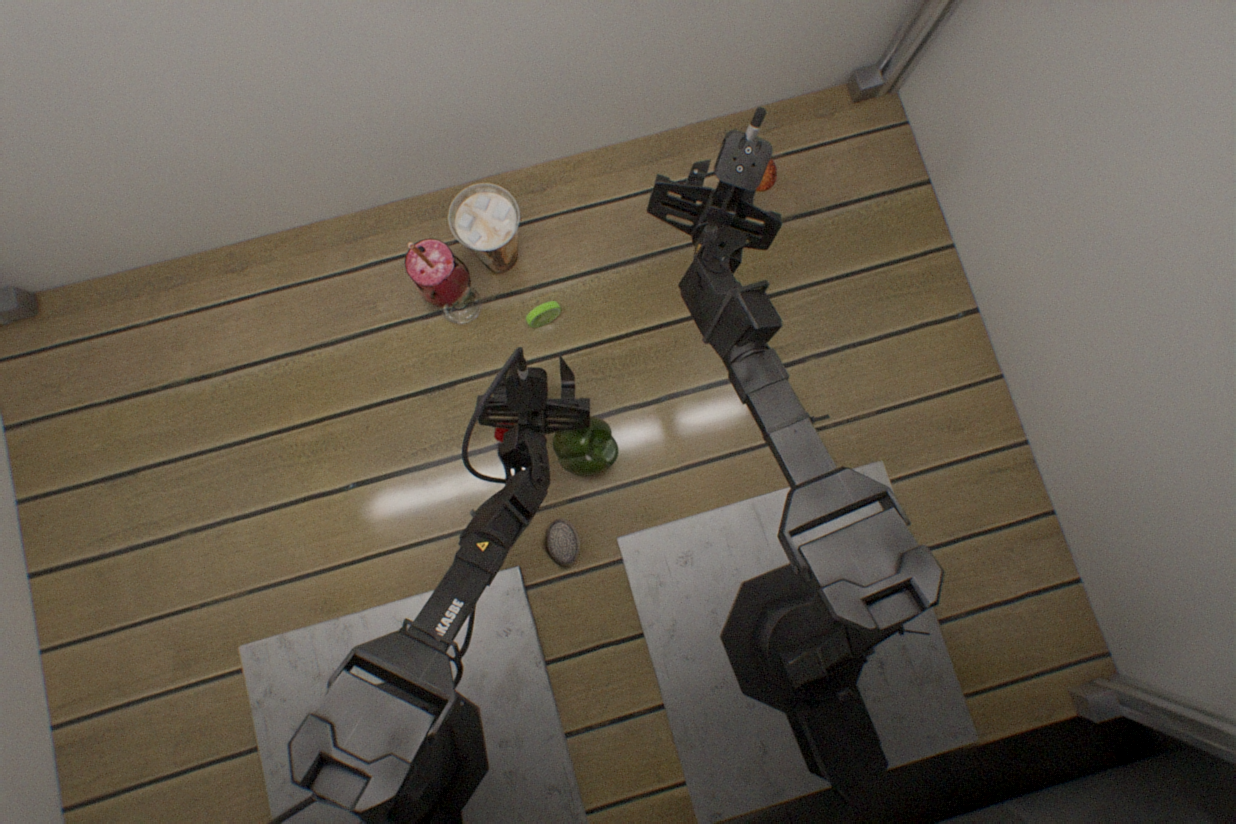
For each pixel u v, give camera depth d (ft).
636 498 2.968
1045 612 2.914
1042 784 5.215
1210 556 2.278
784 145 3.216
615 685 2.853
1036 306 2.734
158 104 2.175
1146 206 2.144
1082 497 2.783
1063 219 2.477
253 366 3.036
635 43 2.531
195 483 2.958
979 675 2.874
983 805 5.189
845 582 1.559
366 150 2.708
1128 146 2.149
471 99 2.581
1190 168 1.981
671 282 3.112
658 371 3.051
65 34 1.856
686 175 3.189
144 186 2.550
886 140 3.224
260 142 2.483
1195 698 2.522
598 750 2.815
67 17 1.810
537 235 3.138
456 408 3.018
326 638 2.818
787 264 3.130
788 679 2.556
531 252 3.126
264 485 2.960
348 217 3.142
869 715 2.768
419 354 3.051
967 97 2.796
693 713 2.790
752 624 2.816
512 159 3.087
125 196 2.578
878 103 3.252
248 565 2.909
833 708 2.630
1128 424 2.447
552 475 2.979
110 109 2.145
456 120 2.683
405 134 2.678
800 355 3.068
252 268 3.102
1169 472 2.336
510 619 2.837
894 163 3.208
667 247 3.136
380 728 1.586
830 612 1.538
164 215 2.760
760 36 2.708
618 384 3.041
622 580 2.917
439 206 3.154
